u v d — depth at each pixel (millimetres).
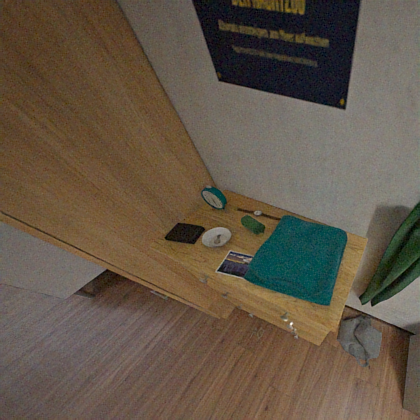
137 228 563
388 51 287
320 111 393
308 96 378
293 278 526
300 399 1041
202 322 1246
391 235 605
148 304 1289
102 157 439
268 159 554
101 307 1251
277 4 293
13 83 311
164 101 508
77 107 379
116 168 469
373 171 453
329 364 1157
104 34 377
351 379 1119
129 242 557
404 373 1161
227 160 628
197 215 659
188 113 535
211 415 971
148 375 1050
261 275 510
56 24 326
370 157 429
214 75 420
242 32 338
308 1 277
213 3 322
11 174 340
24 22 301
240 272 532
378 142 396
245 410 993
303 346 1208
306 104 392
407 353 1234
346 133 407
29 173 356
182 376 1060
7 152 328
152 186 558
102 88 400
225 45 364
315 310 483
